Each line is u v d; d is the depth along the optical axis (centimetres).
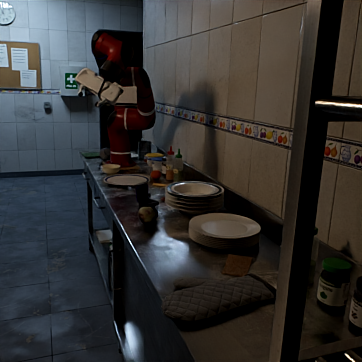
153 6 287.6
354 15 106.5
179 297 100.7
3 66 536.7
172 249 136.1
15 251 332.4
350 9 107.7
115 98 164.0
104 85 165.3
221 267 123.9
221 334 90.7
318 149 50.2
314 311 101.2
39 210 437.9
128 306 185.6
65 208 447.6
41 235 368.2
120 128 246.4
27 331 227.9
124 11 572.5
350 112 42.6
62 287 277.3
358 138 107.5
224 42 181.5
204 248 137.8
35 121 569.1
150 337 133.8
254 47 156.6
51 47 552.0
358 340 64.9
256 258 131.2
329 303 101.7
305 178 50.6
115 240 198.2
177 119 250.2
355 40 106.9
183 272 119.8
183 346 88.6
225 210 180.3
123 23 576.2
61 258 322.3
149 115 236.1
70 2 545.9
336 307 101.6
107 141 953.9
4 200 469.3
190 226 142.9
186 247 138.1
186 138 236.4
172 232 151.6
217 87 191.2
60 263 313.5
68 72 553.3
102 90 164.4
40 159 584.7
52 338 222.5
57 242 353.6
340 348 62.7
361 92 105.6
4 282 281.6
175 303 98.1
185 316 93.6
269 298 104.0
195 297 100.3
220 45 185.6
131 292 176.8
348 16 108.6
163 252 133.4
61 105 575.7
